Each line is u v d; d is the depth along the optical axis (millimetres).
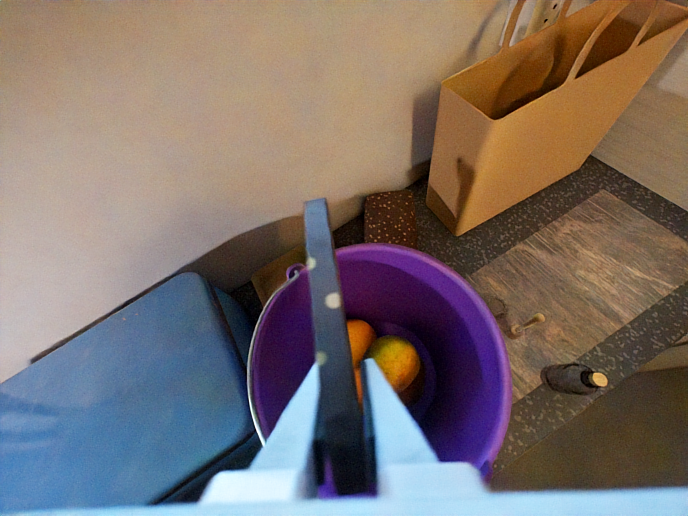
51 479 338
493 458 229
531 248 529
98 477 329
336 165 499
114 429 351
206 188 404
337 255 347
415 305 414
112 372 388
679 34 371
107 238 385
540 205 567
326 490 245
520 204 577
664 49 384
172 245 448
